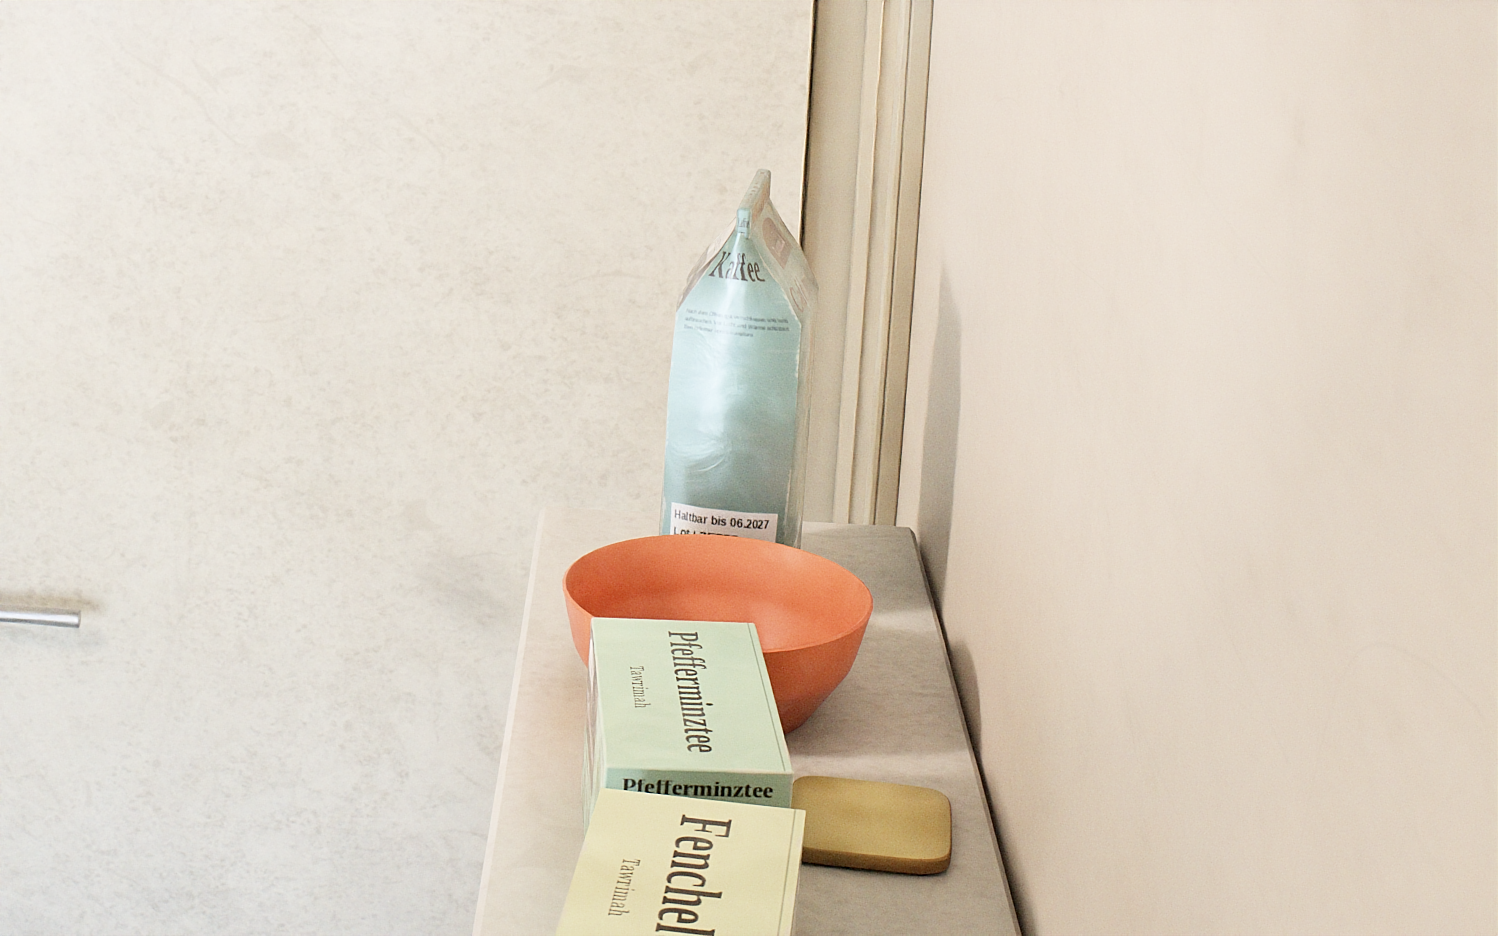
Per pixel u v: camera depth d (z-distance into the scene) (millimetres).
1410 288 448
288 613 2236
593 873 695
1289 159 543
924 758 935
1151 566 661
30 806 2288
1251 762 537
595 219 2157
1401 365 450
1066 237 833
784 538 1060
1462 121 423
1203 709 587
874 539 1179
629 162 2147
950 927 803
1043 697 816
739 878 693
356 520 2217
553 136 2150
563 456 2190
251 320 2199
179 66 2172
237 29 2162
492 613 2218
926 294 1234
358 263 2182
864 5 2159
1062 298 833
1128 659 682
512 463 2196
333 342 2195
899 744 948
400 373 2193
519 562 2208
